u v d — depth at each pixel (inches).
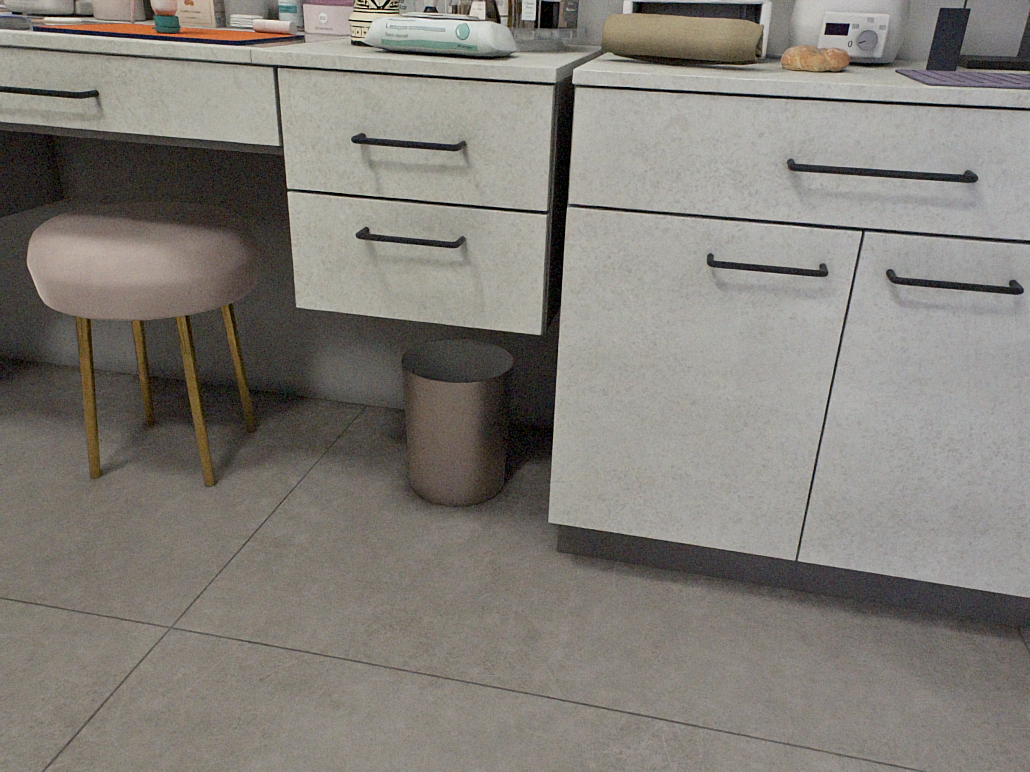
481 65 42.98
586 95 42.64
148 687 44.73
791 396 46.56
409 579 53.39
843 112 40.54
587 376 48.62
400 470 65.26
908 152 40.64
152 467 64.40
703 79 41.09
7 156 66.37
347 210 47.71
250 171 68.07
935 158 40.51
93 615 49.54
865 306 43.85
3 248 76.68
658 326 46.57
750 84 40.75
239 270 58.10
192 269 55.09
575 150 43.80
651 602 52.26
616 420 49.33
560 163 46.75
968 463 45.98
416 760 41.09
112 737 41.81
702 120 41.97
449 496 60.56
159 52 46.26
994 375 43.88
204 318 75.21
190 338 58.43
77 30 49.86
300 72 45.22
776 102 40.97
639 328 46.84
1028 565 47.55
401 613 50.51
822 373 45.69
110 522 57.85
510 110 43.70
